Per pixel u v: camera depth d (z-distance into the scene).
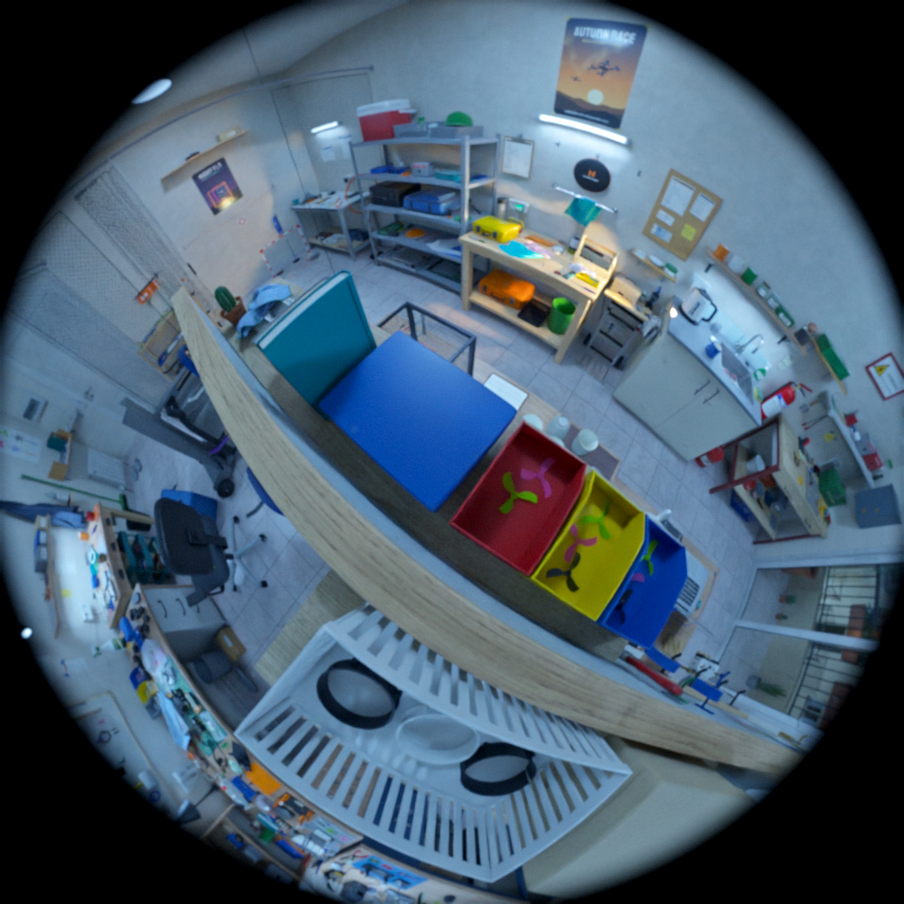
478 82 0.615
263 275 2.572
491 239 1.529
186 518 0.948
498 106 0.751
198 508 1.451
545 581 0.326
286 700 0.148
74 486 0.818
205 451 1.467
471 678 0.174
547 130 0.792
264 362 0.462
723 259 0.716
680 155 0.481
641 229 1.048
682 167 0.530
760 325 0.825
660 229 0.946
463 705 0.115
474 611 0.157
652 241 1.062
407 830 0.470
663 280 1.225
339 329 0.316
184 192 0.921
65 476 0.738
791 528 1.041
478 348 2.099
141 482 1.734
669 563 0.305
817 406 0.675
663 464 1.759
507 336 2.142
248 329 0.463
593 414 1.903
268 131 1.053
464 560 0.343
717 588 1.355
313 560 1.582
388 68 0.593
